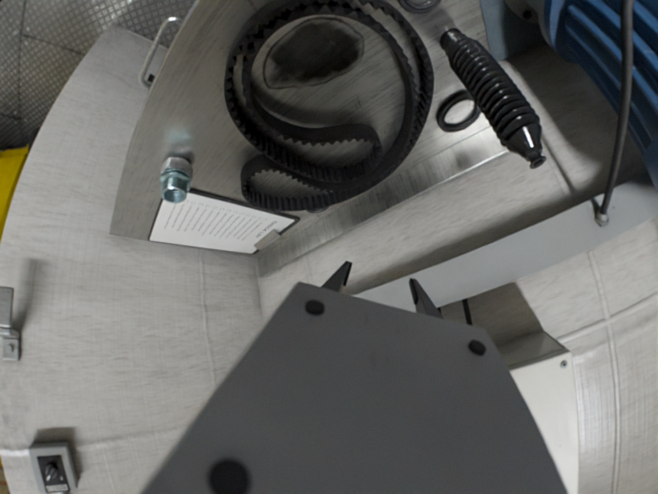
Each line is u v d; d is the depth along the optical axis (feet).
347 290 1.817
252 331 2.257
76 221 1.164
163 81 0.622
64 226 1.076
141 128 0.753
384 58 0.775
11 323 0.561
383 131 1.181
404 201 1.556
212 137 0.953
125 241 1.487
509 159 1.186
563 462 0.494
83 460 0.732
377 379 0.165
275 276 2.340
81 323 1.060
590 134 0.847
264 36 0.539
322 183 1.426
